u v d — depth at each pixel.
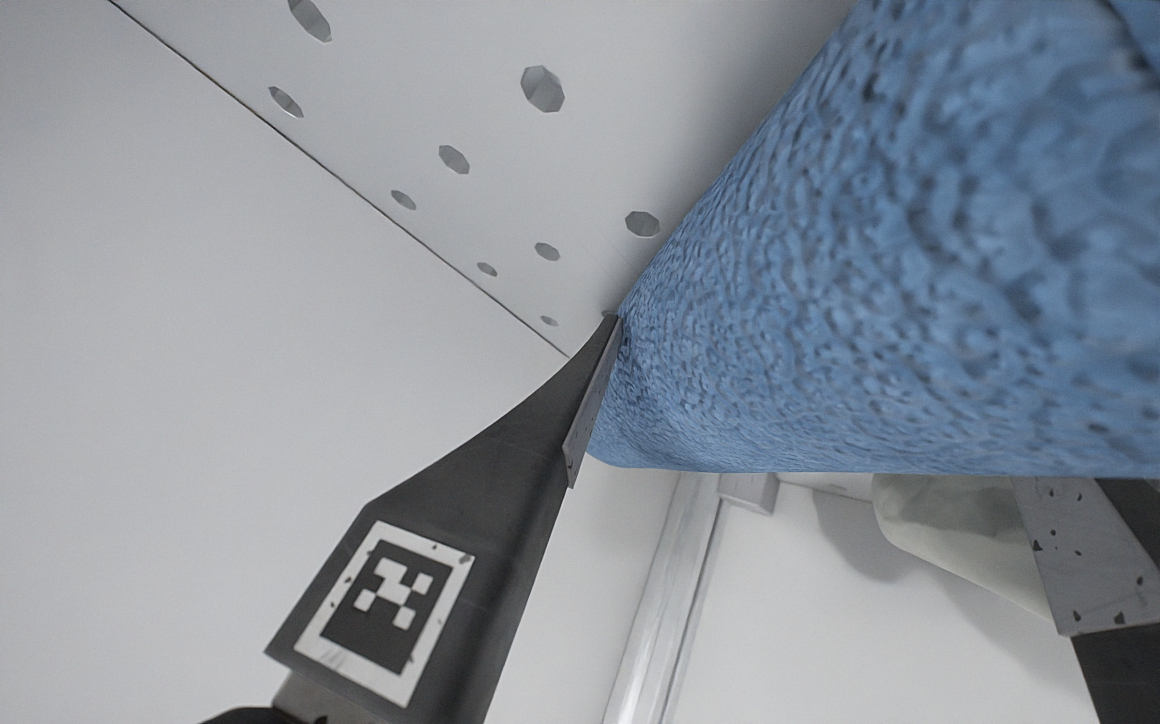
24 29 0.125
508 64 0.100
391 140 0.145
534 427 0.076
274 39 0.123
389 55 0.112
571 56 0.092
